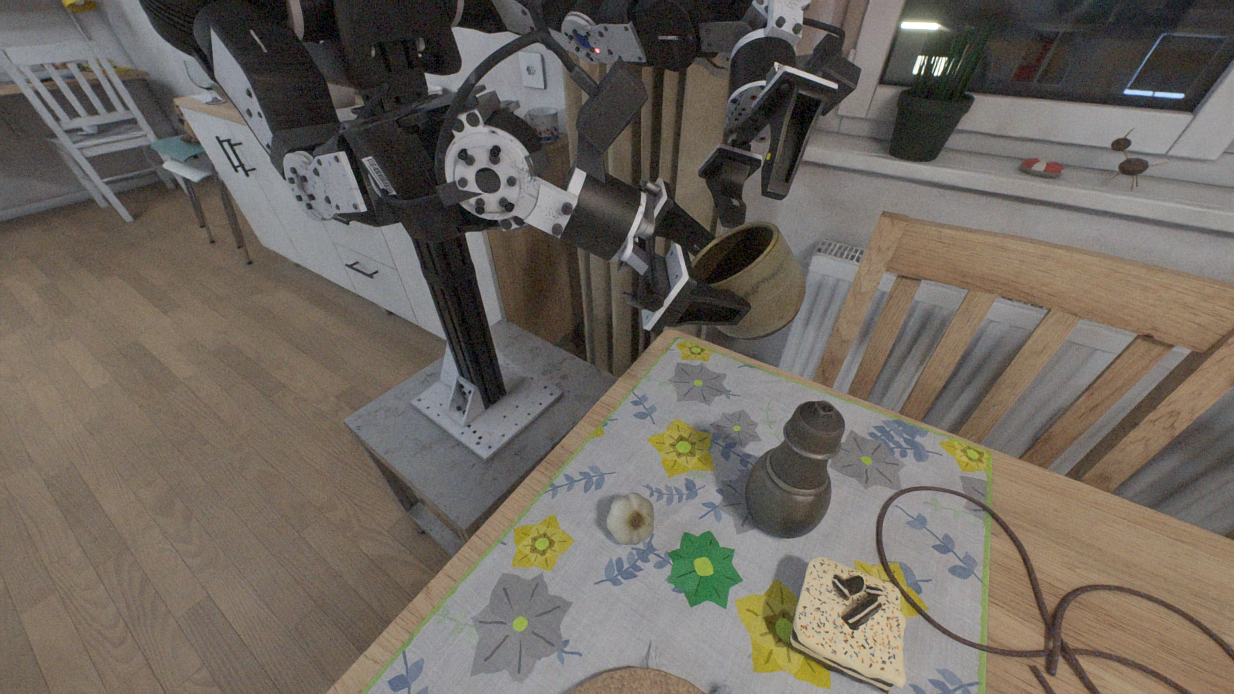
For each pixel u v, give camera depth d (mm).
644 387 603
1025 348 599
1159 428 539
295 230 1876
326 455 1414
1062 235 852
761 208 1152
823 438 346
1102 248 831
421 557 1163
